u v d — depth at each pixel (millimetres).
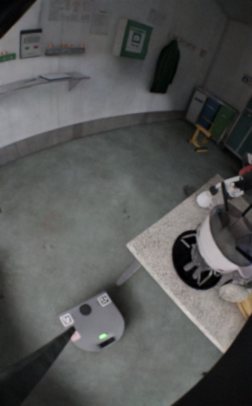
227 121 2541
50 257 1133
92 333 758
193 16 1245
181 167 2131
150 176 1881
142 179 1823
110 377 686
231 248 343
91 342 722
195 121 3104
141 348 852
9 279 947
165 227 596
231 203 766
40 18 653
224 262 346
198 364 779
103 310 857
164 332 942
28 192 1429
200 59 2128
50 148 1866
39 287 981
